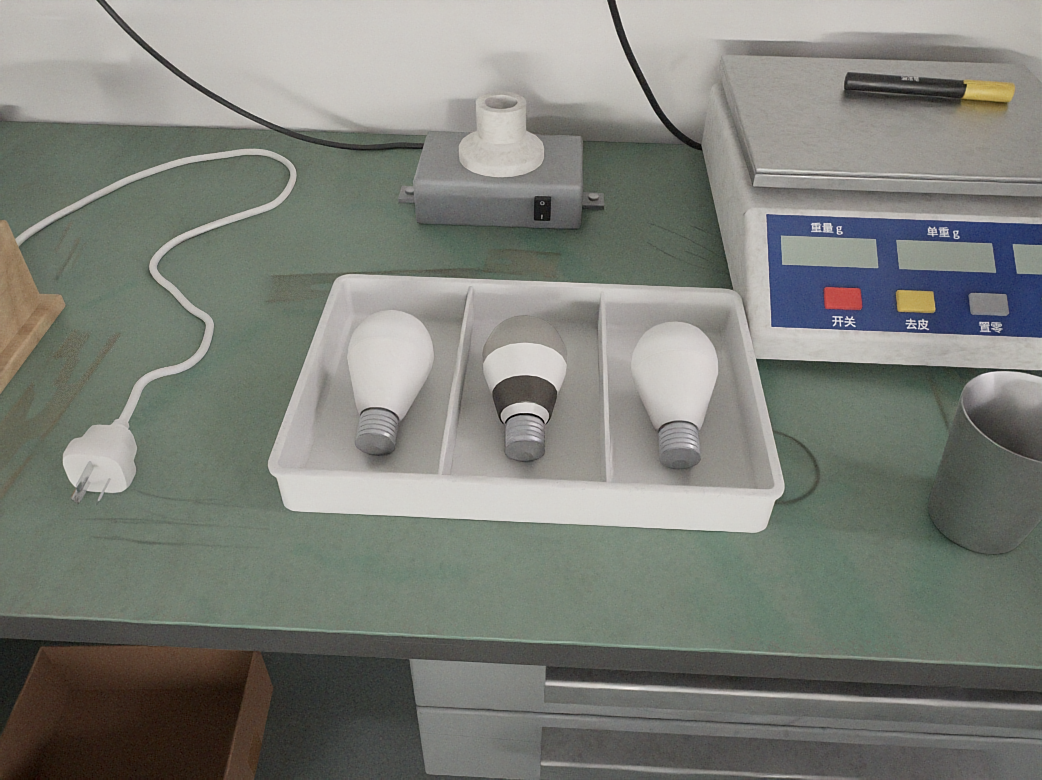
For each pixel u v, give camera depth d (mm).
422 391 616
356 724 1247
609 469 518
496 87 889
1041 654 471
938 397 624
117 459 529
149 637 493
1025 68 793
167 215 796
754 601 494
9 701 1267
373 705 1269
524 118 761
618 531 530
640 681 508
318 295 707
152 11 855
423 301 668
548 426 591
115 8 855
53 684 1228
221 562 509
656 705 517
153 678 1258
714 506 513
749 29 838
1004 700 502
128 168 860
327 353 620
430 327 671
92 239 764
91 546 517
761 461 540
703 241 774
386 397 562
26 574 501
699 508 514
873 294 628
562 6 832
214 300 700
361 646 488
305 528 529
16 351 631
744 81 764
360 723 1248
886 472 569
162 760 1200
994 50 840
